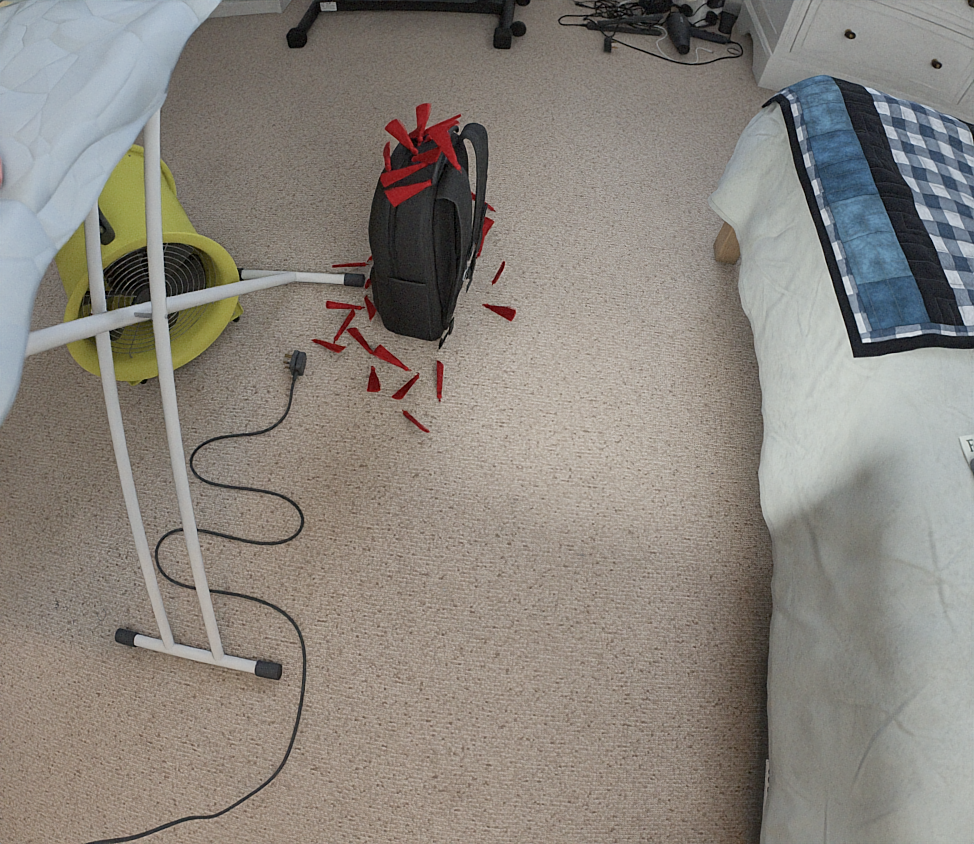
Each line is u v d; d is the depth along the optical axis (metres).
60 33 0.435
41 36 0.441
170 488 1.162
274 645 1.045
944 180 0.817
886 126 0.859
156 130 0.634
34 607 1.042
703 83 1.763
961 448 0.619
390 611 1.080
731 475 1.202
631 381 1.285
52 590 1.060
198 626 1.052
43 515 1.124
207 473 1.178
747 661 1.048
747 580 1.113
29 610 1.038
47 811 0.874
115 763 0.931
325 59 1.770
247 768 0.950
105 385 0.780
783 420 0.906
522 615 1.083
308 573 1.103
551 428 1.236
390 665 1.040
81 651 1.014
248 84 1.719
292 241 1.428
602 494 1.181
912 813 0.476
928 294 0.689
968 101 1.587
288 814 0.920
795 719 0.724
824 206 0.822
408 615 1.078
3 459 1.173
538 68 1.753
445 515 1.157
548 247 1.430
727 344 1.332
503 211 1.476
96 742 0.944
